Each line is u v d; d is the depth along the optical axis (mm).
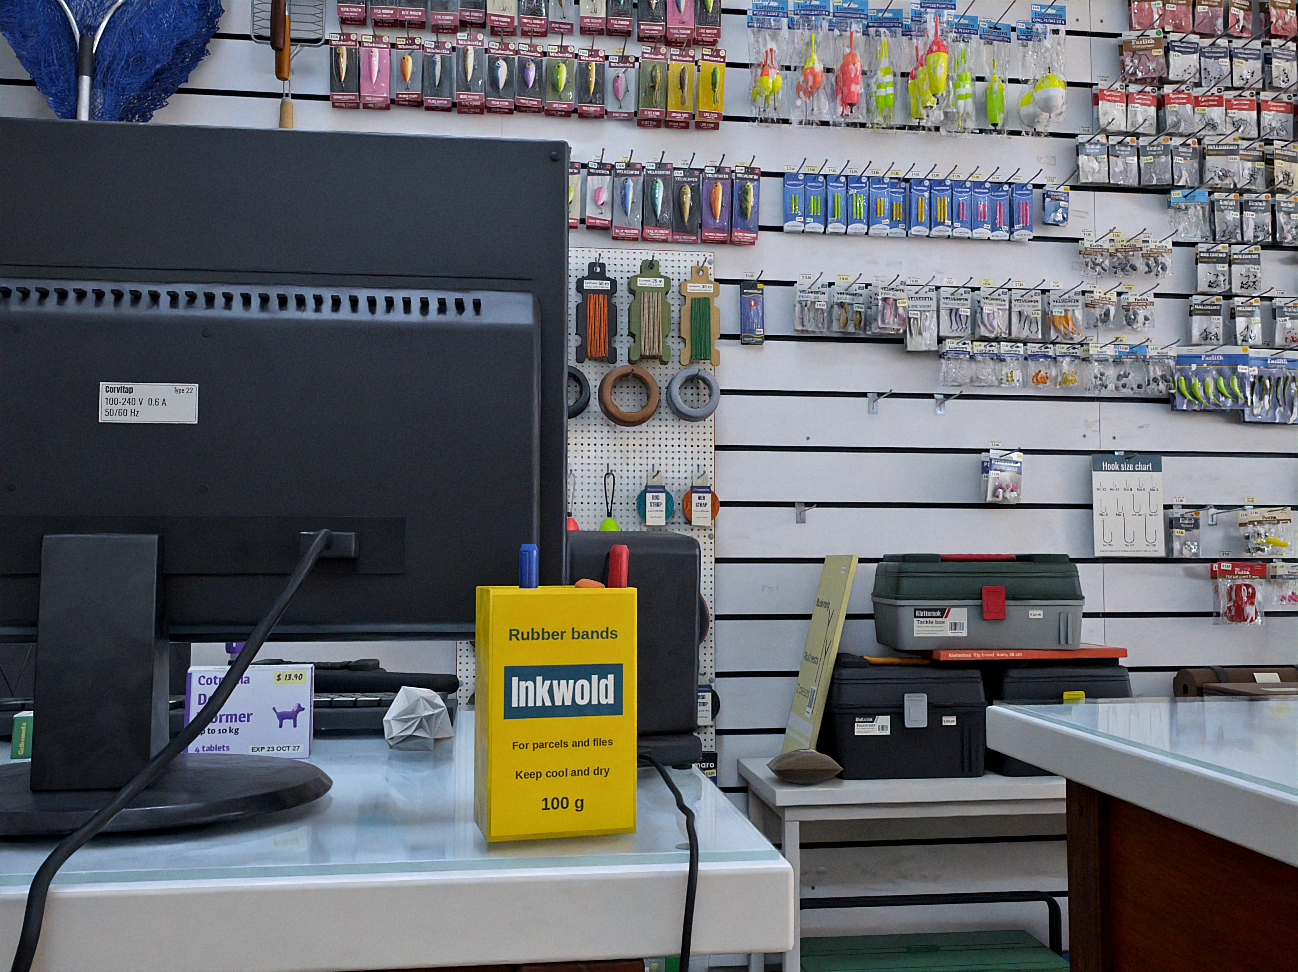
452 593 669
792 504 2336
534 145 716
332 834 612
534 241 712
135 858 563
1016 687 2088
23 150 681
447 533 665
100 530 643
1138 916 1020
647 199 2279
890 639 2144
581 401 2215
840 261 2368
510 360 676
